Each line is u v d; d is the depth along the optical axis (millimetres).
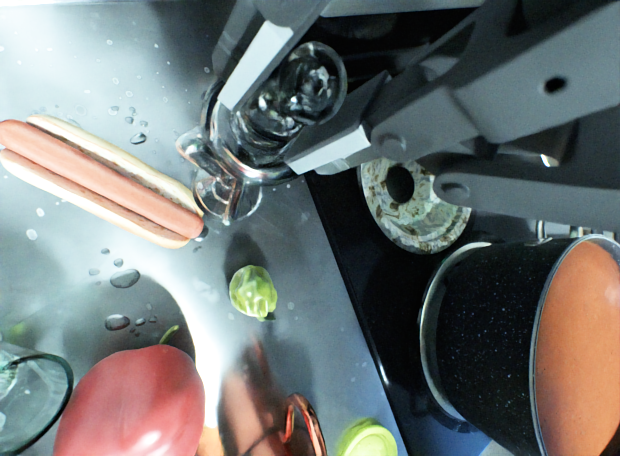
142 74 231
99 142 190
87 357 205
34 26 203
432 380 354
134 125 226
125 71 226
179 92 242
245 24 62
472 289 317
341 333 296
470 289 319
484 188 62
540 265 276
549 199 56
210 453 236
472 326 297
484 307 293
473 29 55
